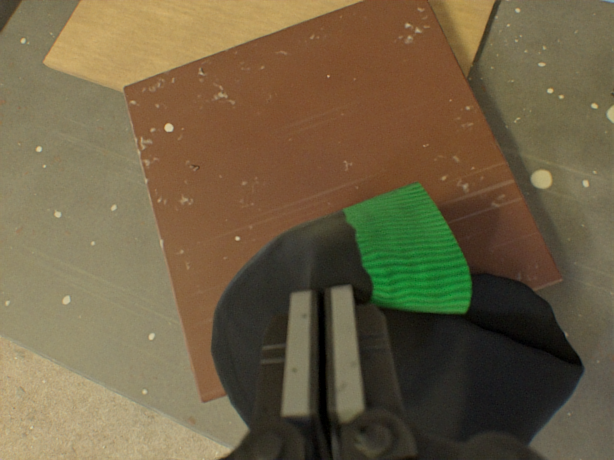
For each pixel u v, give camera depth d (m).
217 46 0.211
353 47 0.188
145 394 0.175
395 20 0.189
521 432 0.147
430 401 0.155
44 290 0.191
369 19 0.190
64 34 0.222
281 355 0.093
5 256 0.197
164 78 0.194
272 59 0.191
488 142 0.172
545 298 0.172
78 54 0.217
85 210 0.199
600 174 0.183
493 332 0.152
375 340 0.092
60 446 0.893
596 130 0.188
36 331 0.186
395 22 0.189
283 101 0.186
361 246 0.110
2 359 0.952
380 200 0.131
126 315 0.185
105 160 0.205
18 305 0.190
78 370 0.180
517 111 0.193
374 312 0.100
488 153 0.171
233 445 0.167
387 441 0.066
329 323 0.094
